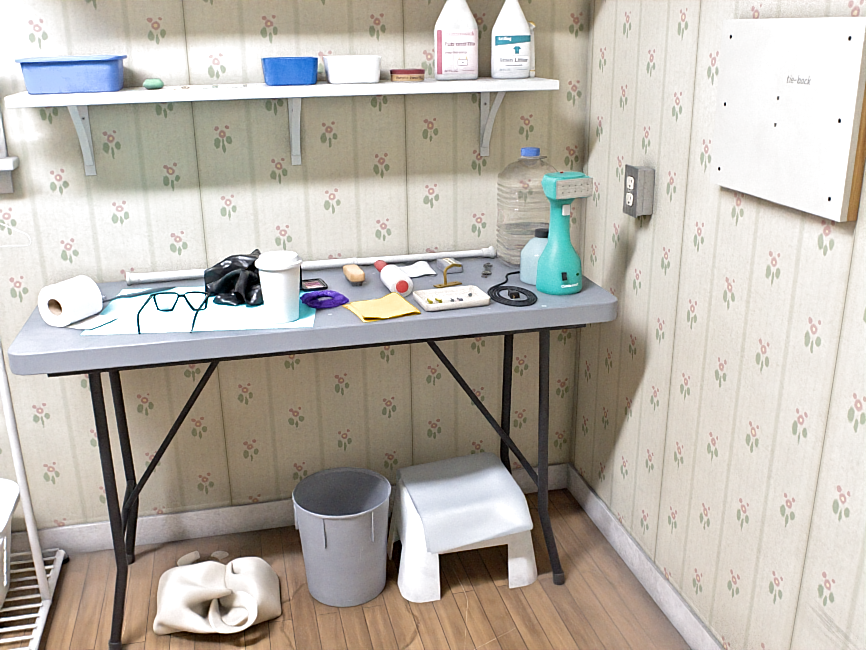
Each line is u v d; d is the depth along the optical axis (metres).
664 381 1.971
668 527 2.012
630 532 2.223
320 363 2.315
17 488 2.048
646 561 2.116
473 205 2.277
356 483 2.207
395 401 2.404
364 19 2.062
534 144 2.263
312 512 2.184
